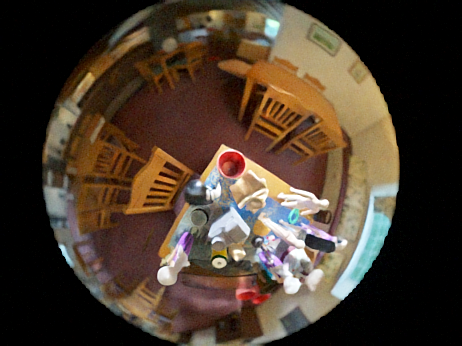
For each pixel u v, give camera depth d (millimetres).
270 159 1240
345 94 474
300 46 402
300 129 831
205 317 591
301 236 227
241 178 449
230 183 445
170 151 1256
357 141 705
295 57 633
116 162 782
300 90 609
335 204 753
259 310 571
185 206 425
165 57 814
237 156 395
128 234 1006
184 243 290
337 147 497
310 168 1220
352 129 757
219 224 287
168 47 732
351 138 875
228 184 444
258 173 455
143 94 1545
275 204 426
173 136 1299
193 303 742
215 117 1355
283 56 739
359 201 453
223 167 451
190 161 1230
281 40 482
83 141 529
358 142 679
